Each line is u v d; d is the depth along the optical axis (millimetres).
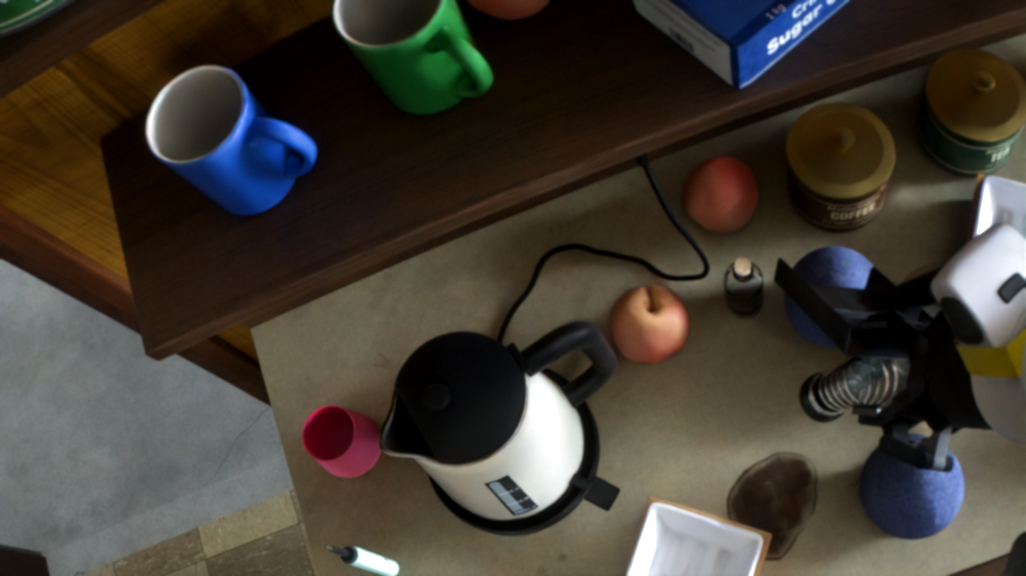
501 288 1097
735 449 996
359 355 1147
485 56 696
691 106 641
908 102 958
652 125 649
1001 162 902
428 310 1124
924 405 630
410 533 1105
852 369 710
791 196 975
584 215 1072
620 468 1035
